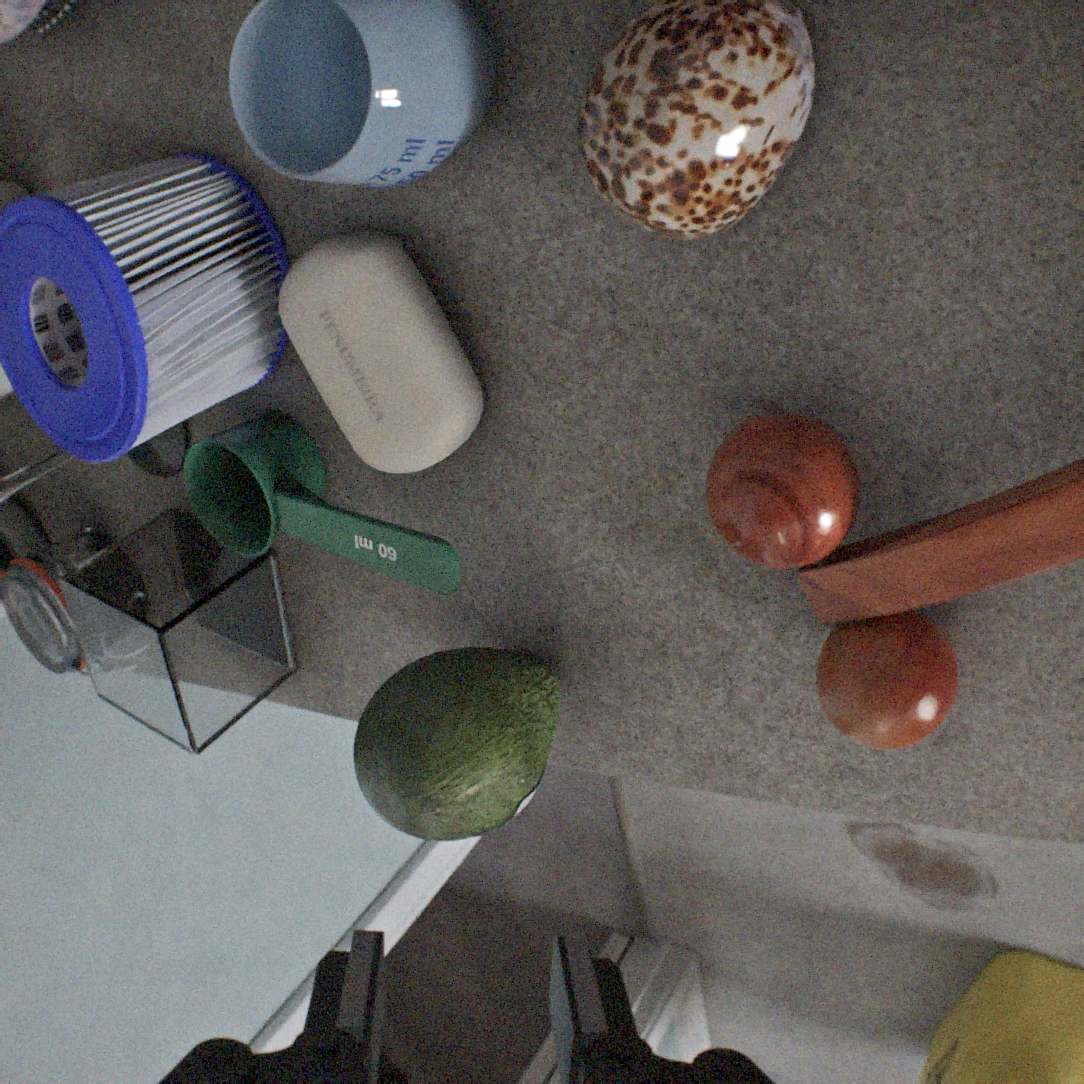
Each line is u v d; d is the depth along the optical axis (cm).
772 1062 197.6
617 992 17.5
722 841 167.8
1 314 31.6
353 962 17.4
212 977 78.6
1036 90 18.6
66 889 65.5
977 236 21.3
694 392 27.8
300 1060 14.0
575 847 191.3
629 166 21.3
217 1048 13.8
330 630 43.3
